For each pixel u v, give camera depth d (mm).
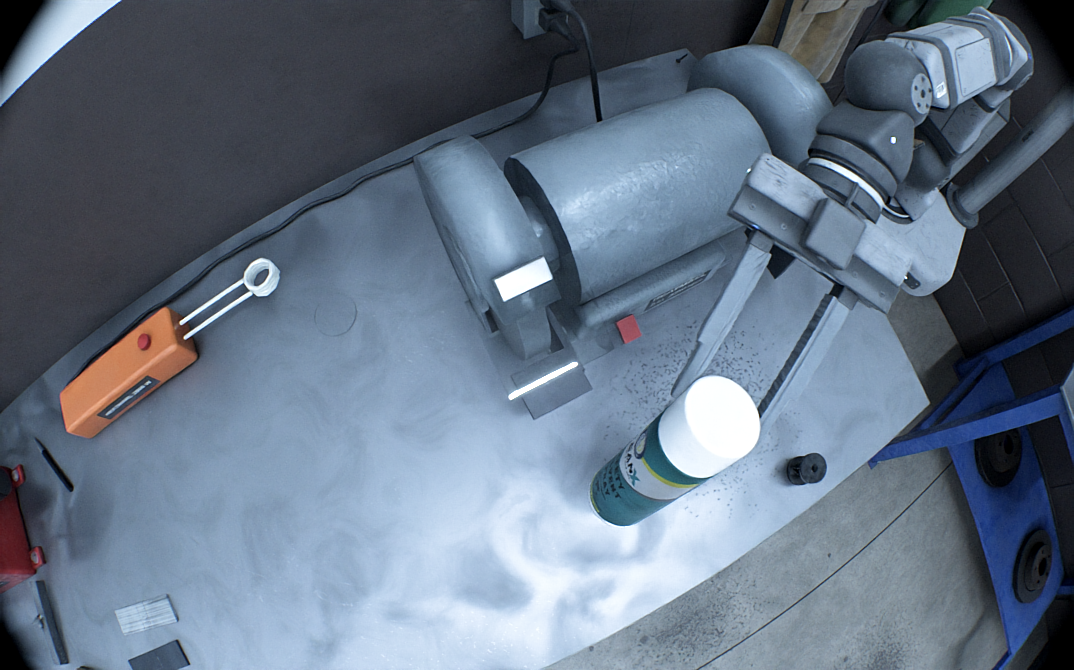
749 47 492
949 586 1378
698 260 619
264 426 631
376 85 607
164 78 409
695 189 469
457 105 721
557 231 465
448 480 619
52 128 347
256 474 613
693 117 474
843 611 1377
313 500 607
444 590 583
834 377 660
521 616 576
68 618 524
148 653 523
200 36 395
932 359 1614
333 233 705
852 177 297
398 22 530
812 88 450
